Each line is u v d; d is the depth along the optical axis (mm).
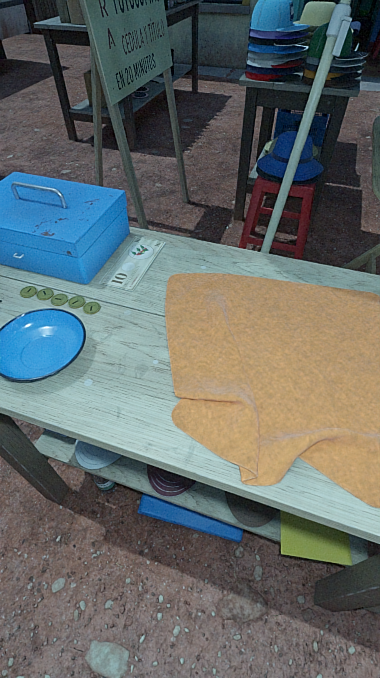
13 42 5780
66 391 478
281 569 1016
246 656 894
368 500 385
